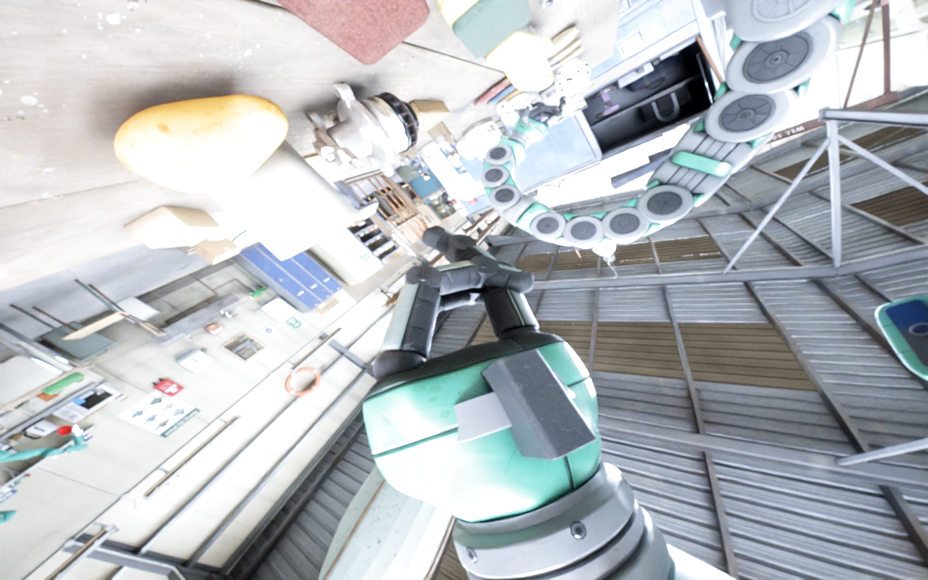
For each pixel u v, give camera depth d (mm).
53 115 126
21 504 2408
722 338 4215
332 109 280
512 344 104
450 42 268
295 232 264
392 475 75
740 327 4268
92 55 111
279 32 154
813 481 2446
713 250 6327
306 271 4991
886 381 2899
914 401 2659
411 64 274
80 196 192
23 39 92
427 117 406
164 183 162
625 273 6762
